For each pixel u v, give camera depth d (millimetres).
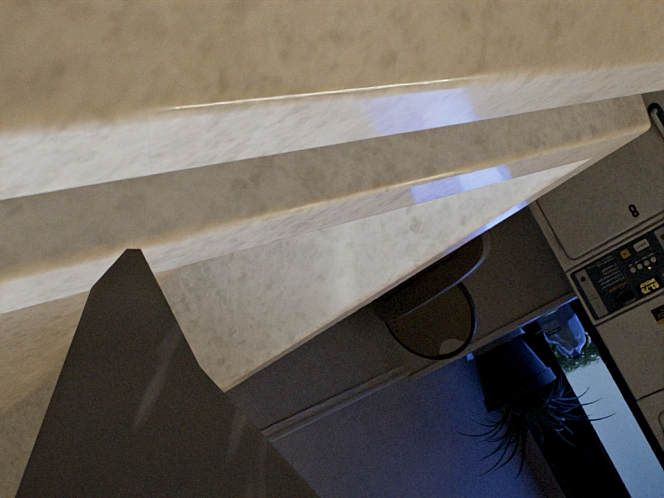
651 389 3392
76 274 252
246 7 196
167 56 180
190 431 60
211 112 191
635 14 340
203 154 211
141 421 61
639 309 3372
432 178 364
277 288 652
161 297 88
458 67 255
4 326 595
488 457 4848
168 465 55
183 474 54
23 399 837
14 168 170
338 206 327
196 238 277
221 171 287
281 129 221
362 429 4324
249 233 302
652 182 3271
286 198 303
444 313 4065
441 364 4580
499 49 271
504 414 4600
